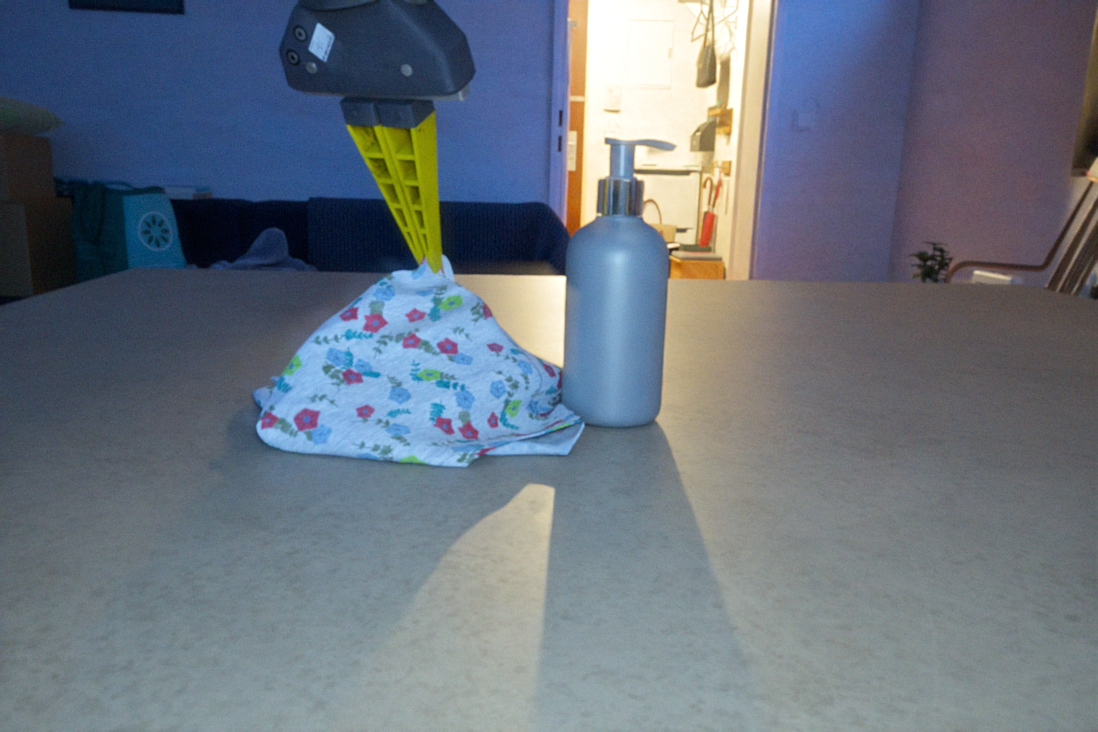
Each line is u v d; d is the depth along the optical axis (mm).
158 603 306
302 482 424
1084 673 280
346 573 331
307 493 410
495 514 391
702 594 323
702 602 317
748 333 861
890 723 250
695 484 437
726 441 509
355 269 3417
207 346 728
